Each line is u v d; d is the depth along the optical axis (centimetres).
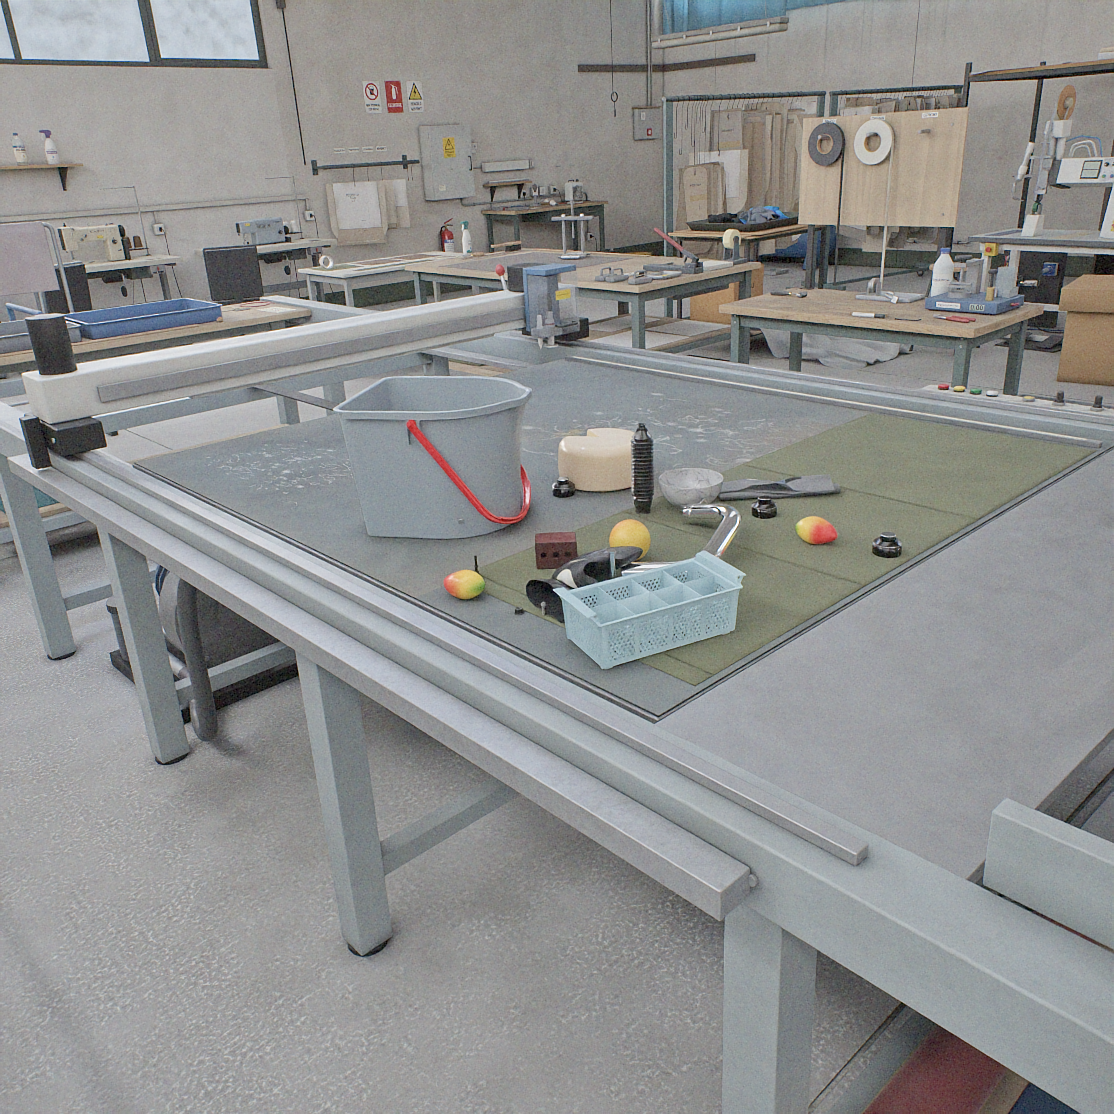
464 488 188.1
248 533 195.6
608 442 217.4
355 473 193.8
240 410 671.7
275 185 980.1
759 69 1195.3
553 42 1165.4
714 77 1243.3
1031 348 716.3
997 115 1017.8
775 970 114.7
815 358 716.9
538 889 229.4
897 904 96.9
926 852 105.7
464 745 135.3
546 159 1200.8
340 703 190.8
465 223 784.4
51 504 432.1
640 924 217.8
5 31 810.9
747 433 252.9
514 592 170.8
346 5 985.0
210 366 276.1
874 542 177.4
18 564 432.5
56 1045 197.2
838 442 241.3
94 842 254.1
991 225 1052.7
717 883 105.7
